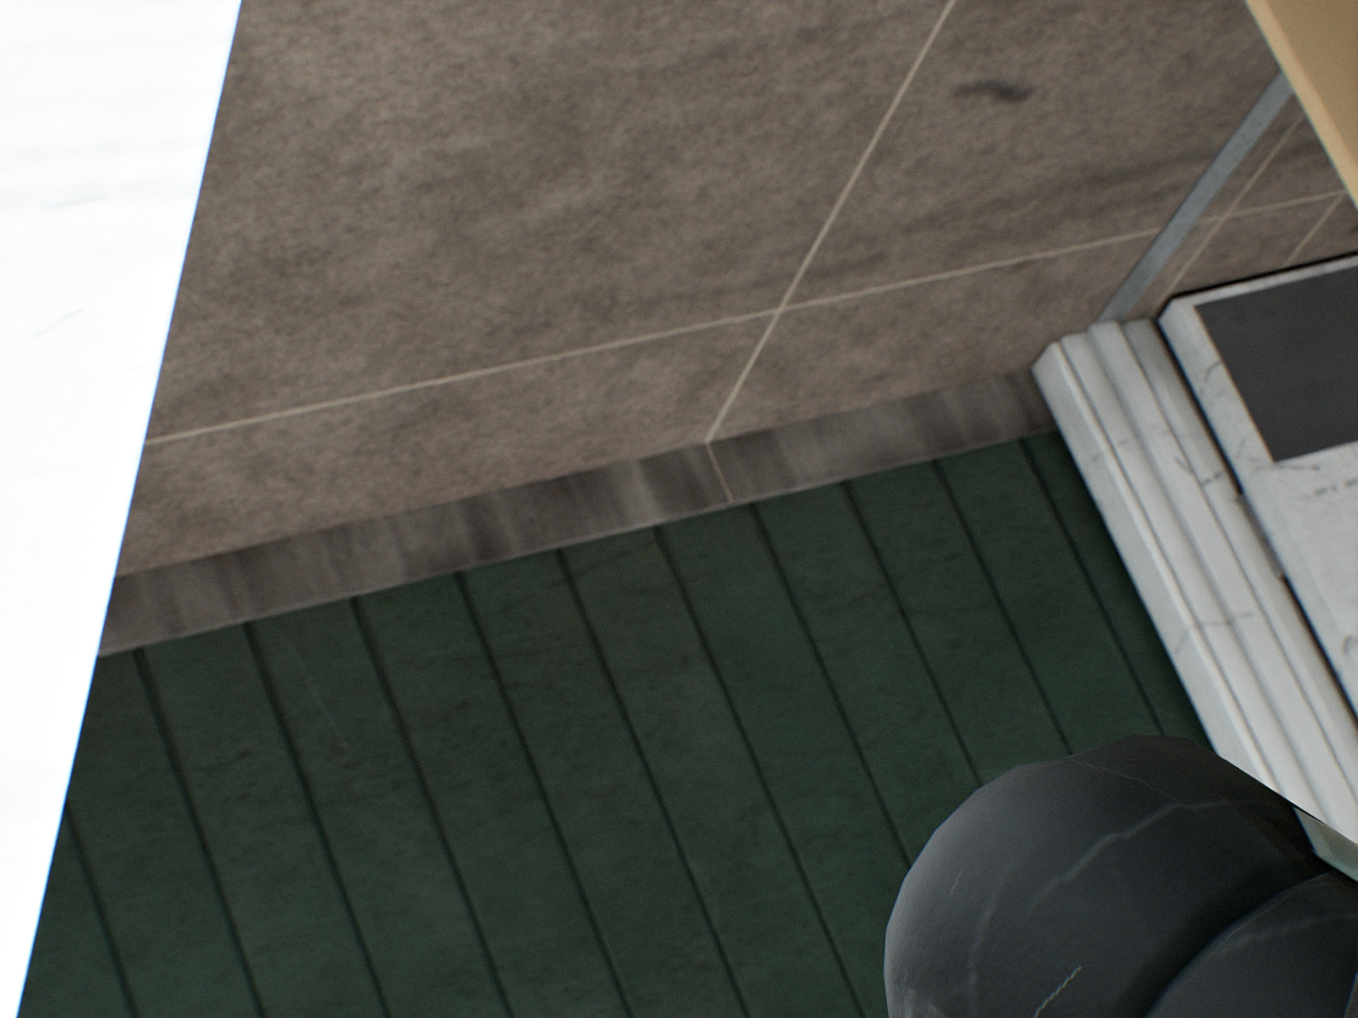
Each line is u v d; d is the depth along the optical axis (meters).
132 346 0.266
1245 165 2.671
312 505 2.581
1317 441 2.832
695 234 2.388
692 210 2.349
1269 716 2.731
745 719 2.668
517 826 2.562
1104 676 2.788
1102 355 2.867
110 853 2.455
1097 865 0.107
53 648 0.318
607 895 2.553
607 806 2.592
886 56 2.241
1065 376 2.860
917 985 0.110
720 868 2.593
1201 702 2.768
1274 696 2.729
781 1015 2.544
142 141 0.236
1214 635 2.757
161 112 0.234
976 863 0.110
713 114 2.222
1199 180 2.660
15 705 0.328
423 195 2.169
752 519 2.768
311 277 2.217
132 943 2.425
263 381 2.338
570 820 2.577
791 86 2.228
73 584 0.306
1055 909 0.106
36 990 2.386
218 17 0.225
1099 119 2.475
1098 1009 0.104
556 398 2.570
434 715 2.590
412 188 2.154
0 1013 0.426
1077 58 2.361
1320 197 2.804
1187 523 2.797
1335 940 0.102
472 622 2.642
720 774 2.636
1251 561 2.807
